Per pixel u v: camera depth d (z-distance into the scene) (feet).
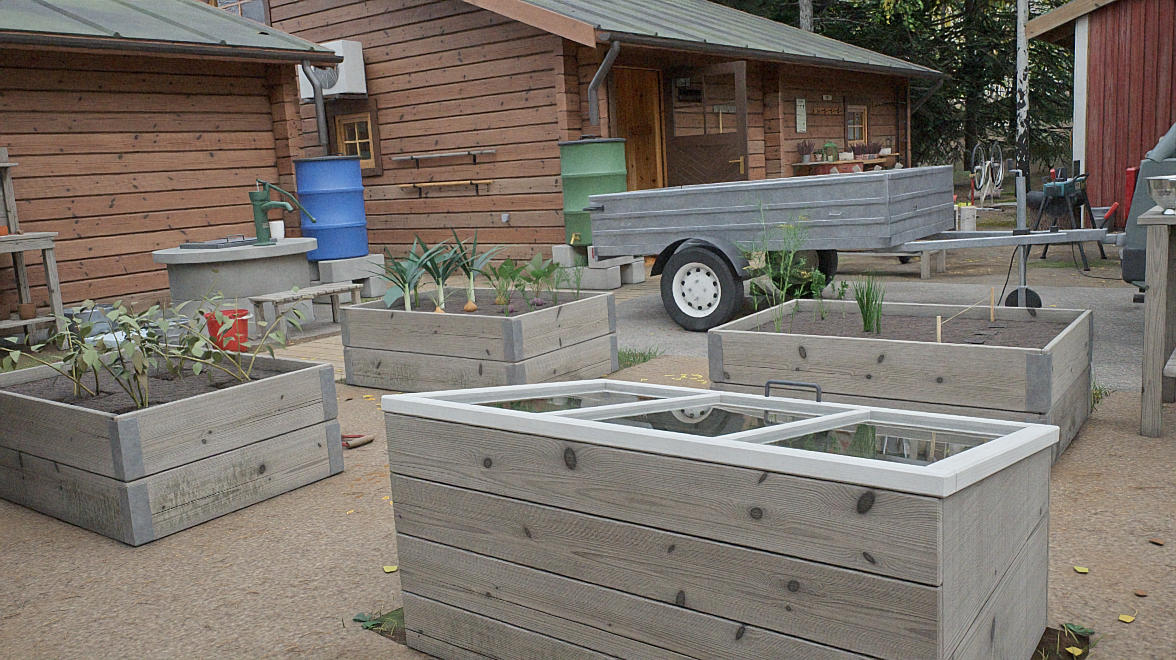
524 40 29.750
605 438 5.678
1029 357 9.739
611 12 32.168
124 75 25.397
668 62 32.651
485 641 6.613
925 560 4.610
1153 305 10.723
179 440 9.821
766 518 5.102
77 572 8.978
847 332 12.078
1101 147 34.292
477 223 32.251
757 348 11.598
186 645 7.402
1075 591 7.369
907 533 4.642
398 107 33.735
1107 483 9.593
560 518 5.995
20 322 21.514
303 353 19.756
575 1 32.582
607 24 27.777
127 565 9.071
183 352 10.720
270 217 29.224
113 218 25.343
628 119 35.303
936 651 4.652
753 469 5.120
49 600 8.391
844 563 4.871
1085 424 11.598
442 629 6.870
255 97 28.606
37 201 23.796
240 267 22.513
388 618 7.593
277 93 28.728
